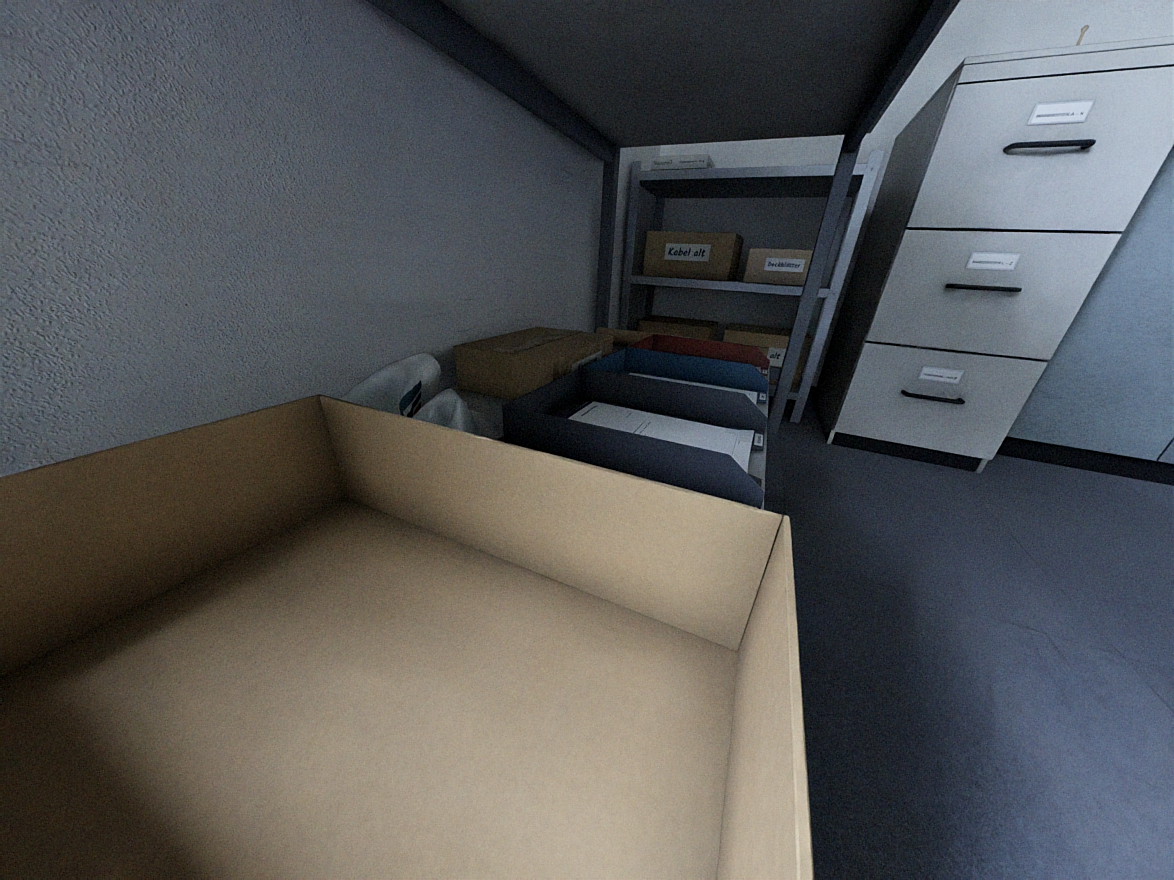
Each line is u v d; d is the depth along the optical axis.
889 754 0.460
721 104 0.841
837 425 1.273
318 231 0.522
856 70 0.673
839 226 1.526
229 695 0.219
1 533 0.210
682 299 1.897
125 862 0.158
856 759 0.454
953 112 0.912
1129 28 1.107
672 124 0.974
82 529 0.237
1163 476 1.172
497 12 0.573
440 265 0.726
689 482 0.440
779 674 0.141
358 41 0.515
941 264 1.021
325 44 0.482
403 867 0.161
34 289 0.329
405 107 0.595
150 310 0.395
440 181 0.684
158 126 0.372
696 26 0.579
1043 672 0.571
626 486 0.248
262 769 0.189
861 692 0.529
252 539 0.327
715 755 0.205
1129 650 0.614
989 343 1.041
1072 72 0.821
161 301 0.401
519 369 0.689
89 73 0.330
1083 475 1.206
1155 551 0.860
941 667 0.570
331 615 0.271
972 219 0.966
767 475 1.093
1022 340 1.012
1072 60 0.815
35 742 0.193
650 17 0.565
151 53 0.359
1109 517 0.984
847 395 1.228
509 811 0.180
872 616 0.651
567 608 0.288
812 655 0.577
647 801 0.186
